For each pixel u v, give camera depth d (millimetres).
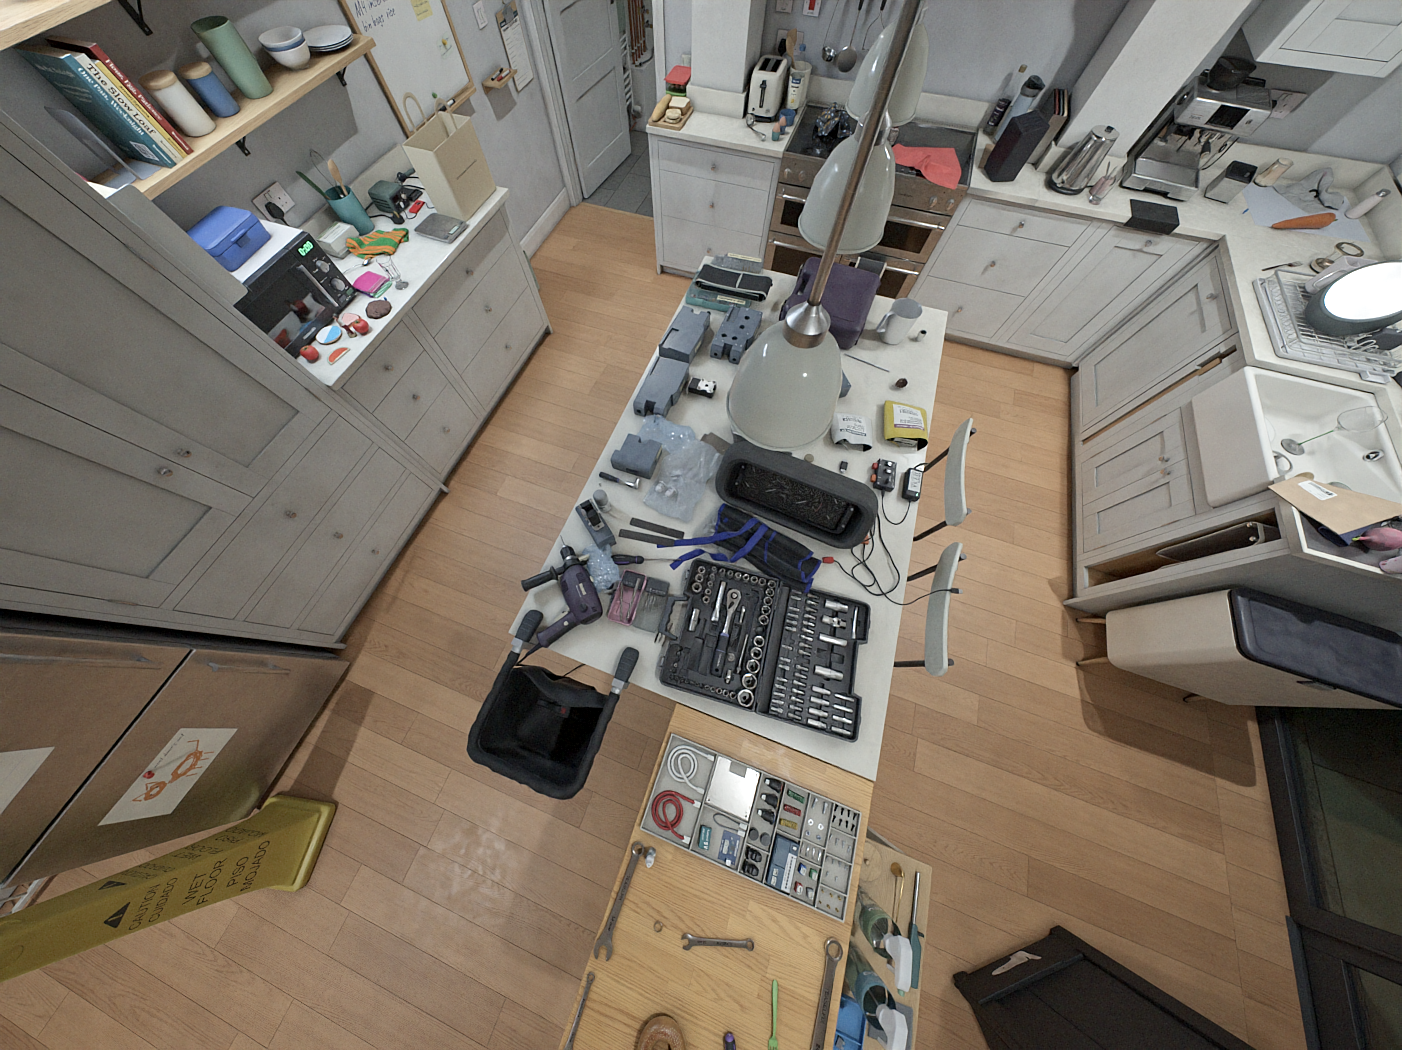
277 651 1716
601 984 906
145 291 1093
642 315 3008
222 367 1295
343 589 1961
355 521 1906
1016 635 2075
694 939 931
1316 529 1311
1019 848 1728
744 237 2707
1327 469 1607
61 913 1083
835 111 2381
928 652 1177
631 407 1533
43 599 1096
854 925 1044
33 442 1007
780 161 2275
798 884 960
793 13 2172
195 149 1356
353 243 1873
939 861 1713
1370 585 1334
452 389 2231
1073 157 1941
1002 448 2520
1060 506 2360
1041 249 2212
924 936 1034
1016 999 1411
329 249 1851
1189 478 1722
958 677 1999
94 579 1173
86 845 1269
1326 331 1588
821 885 959
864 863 1085
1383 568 1254
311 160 1796
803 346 468
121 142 1285
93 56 1138
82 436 1071
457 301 2077
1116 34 1809
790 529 1330
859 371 1592
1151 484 1878
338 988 1576
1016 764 1850
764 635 1174
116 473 1154
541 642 1156
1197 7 1581
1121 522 1971
